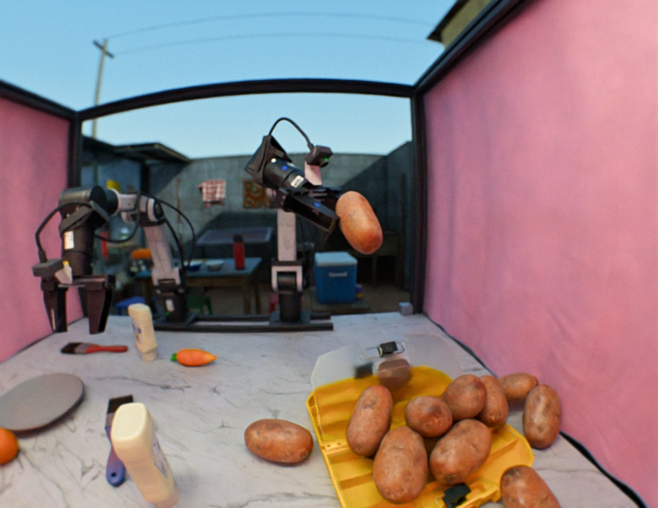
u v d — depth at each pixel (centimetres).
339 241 444.3
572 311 32.6
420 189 84.1
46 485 19.4
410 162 343.5
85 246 34.3
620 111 21.3
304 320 82.6
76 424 32.9
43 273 26.3
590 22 20.6
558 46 27.8
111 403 39.2
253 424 35.3
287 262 79.9
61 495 19.1
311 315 88.7
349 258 205.9
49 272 26.6
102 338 67.5
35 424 28.2
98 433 32.5
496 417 30.9
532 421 30.6
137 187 377.9
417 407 30.2
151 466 20.9
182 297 81.8
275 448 31.8
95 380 46.9
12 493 15.4
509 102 42.8
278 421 35.7
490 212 55.1
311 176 43.3
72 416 34.4
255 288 236.6
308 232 440.3
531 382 36.4
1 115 41.0
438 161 77.3
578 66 25.4
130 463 19.6
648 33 13.1
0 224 46.6
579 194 30.8
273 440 32.4
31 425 27.5
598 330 27.5
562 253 35.5
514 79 39.9
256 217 428.2
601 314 27.3
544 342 38.9
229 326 78.7
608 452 21.1
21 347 51.4
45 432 28.4
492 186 53.4
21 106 47.6
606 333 26.3
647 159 19.1
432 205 84.8
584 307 30.2
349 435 31.0
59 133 66.4
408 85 78.2
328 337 76.3
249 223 428.5
